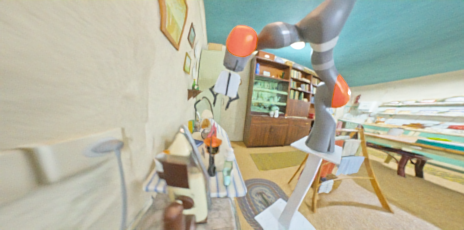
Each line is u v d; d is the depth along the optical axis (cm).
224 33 178.7
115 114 24.3
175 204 11.9
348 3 29.2
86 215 23.4
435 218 117.4
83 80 19.6
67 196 20.6
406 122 268.2
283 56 254.8
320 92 56.0
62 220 21.4
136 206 33.1
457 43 166.4
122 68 25.2
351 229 82.7
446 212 128.5
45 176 18.1
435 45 162.3
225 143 68.8
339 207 94.7
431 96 258.3
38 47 17.6
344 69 211.6
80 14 20.7
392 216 103.6
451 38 155.0
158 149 56.1
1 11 16.9
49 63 17.8
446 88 253.4
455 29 142.3
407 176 174.0
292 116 277.8
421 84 265.2
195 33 105.6
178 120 99.1
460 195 162.3
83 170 20.9
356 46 139.3
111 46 23.0
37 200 18.9
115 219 28.3
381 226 92.4
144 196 36.1
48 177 18.2
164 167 14.1
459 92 248.2
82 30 20.3
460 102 238.7
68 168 18.8
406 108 269.4
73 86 18.9
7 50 16.5
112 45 23.2
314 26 33.2
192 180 18.7
